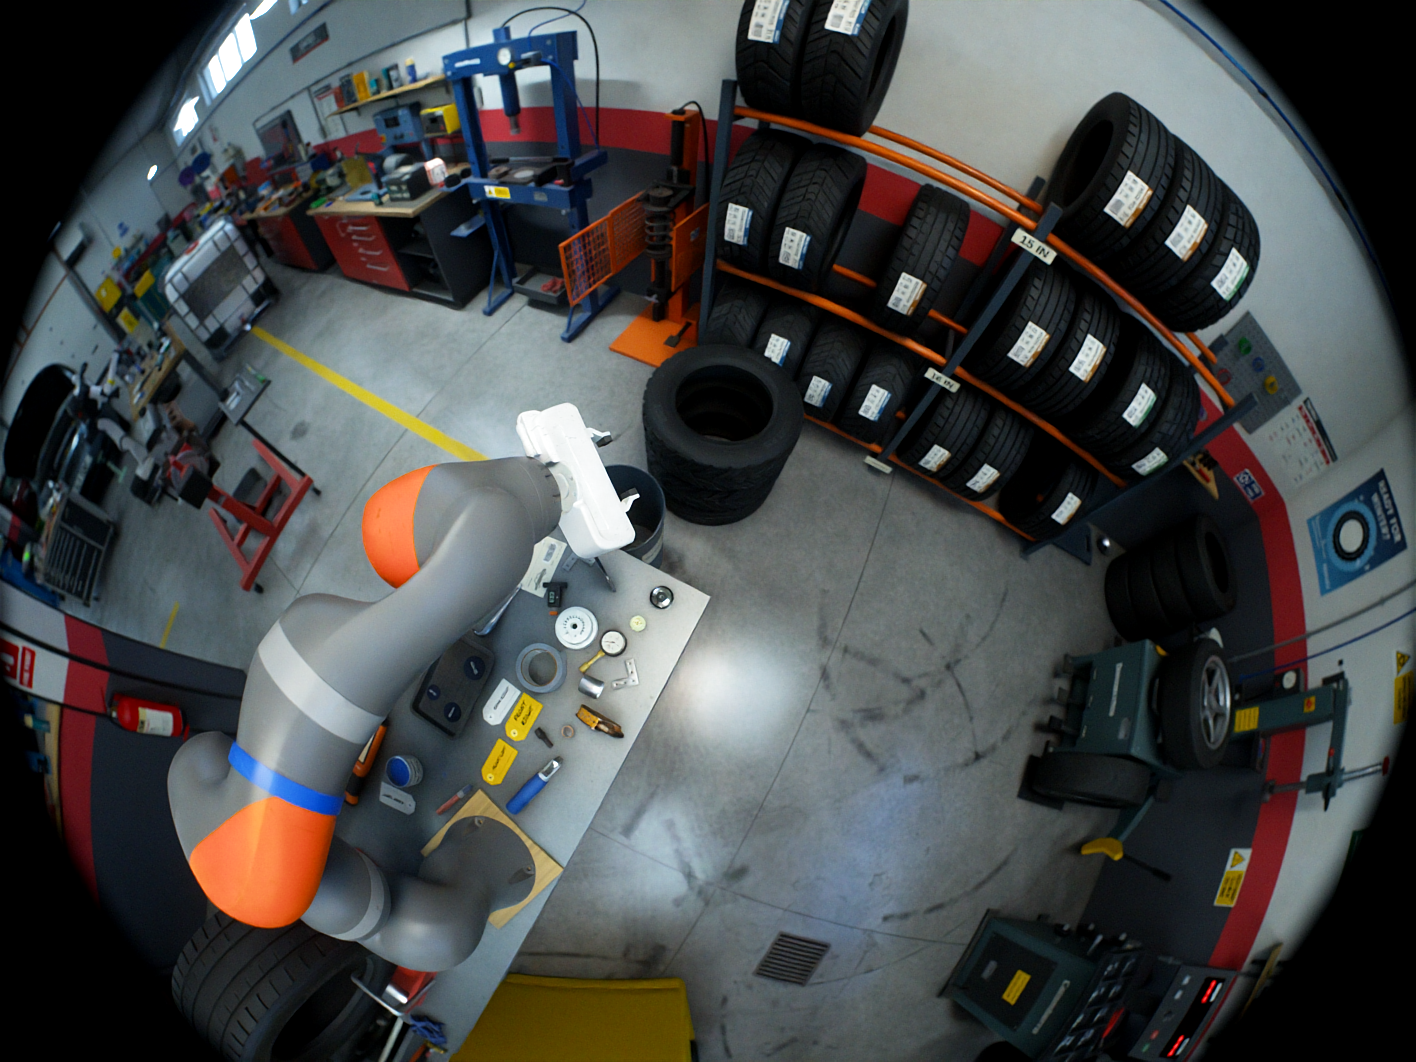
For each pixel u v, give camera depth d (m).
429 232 1.905
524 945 1.224
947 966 1.239
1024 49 0.578
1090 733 1.472
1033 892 1.386
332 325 2.487
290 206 1.991
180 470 0.986
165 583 1.516
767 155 1.128
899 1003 1.158
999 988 0.922
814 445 2.285
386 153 1.803
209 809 0.133
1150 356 0.957
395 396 2.228
